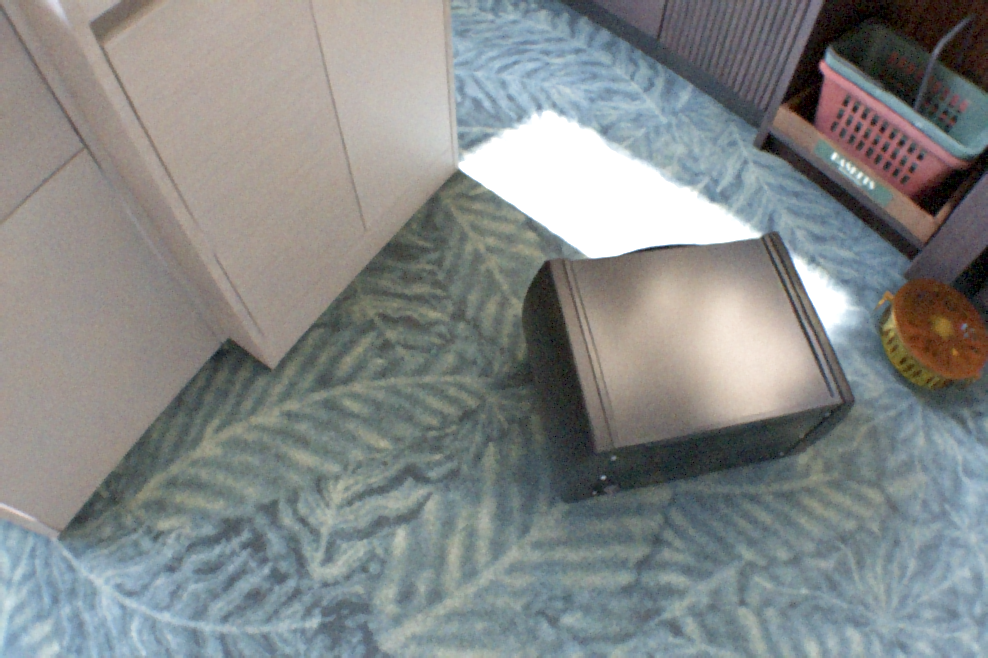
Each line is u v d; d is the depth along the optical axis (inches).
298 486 40.31
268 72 29.86
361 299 47.47
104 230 31.08
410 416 42.83
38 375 31.19
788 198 52.92
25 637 34.38
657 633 35.78
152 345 38.82
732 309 35.51
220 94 27.93
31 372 30.64
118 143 26.44
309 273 42.64
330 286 46.02
